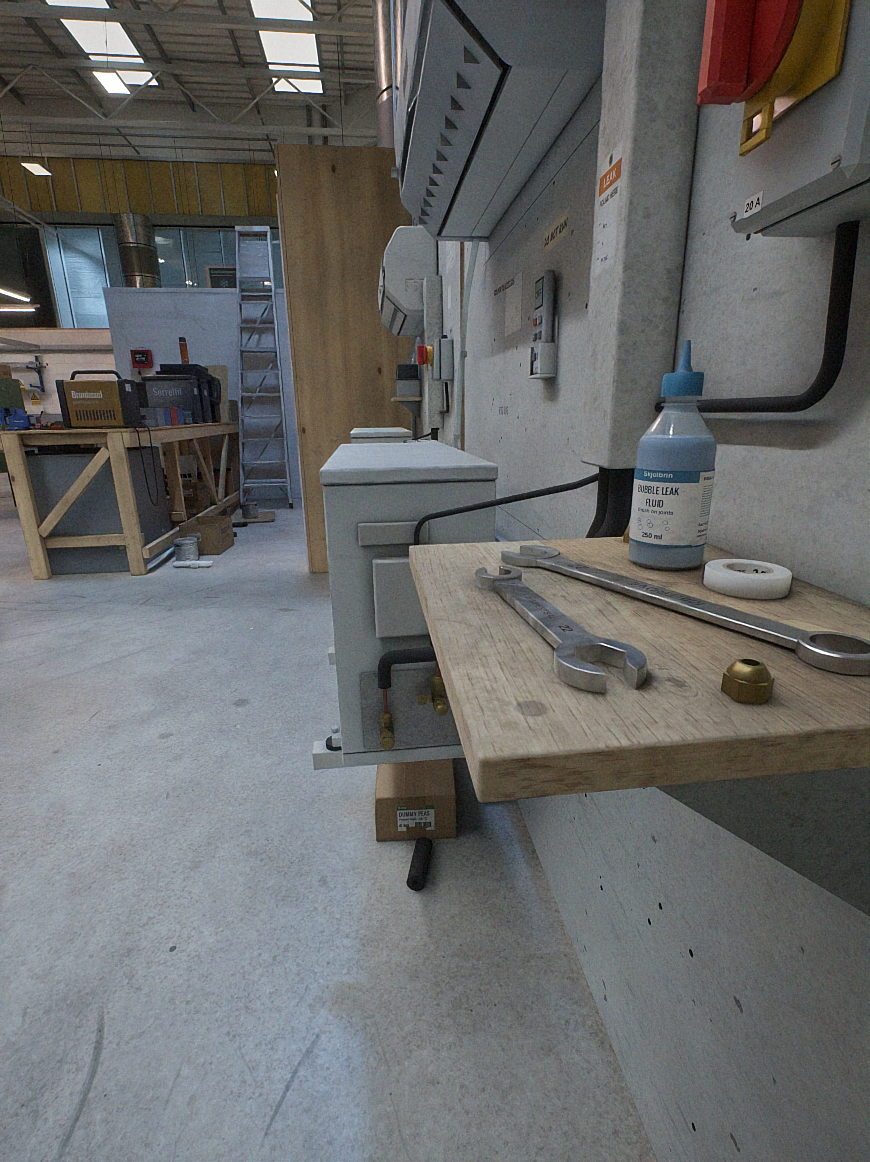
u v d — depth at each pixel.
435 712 0.979
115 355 6.406
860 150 0.270
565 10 0.558
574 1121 0.838
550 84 0.692
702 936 0.552
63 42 11.802
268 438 6.336
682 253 0.522
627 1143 0.812
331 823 1.455
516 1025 0.970
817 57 0.281
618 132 0.512
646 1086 0.693
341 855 1.349
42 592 3.429
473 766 0.211
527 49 0.618
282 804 1.529
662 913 0.631
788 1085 0.440
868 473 0.343
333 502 0.859
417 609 0.897
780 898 0.439
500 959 1.087
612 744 0.207
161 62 12.446
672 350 0.546
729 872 0.503
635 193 0.502
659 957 0.643
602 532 0.609
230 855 1.355
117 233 14.379
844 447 0.359
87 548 3.779
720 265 0.474
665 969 0.630
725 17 0.283
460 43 0.667
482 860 1.328
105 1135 0.830
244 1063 0.919
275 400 6.748
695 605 0.330
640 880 0.682
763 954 0.462
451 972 1.063
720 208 0.470
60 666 2.402
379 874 1.292
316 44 11.804
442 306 2.092
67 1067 0.918
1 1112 0.860
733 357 0.463
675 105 0.487
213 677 2.278
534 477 1.036
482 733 0.215
